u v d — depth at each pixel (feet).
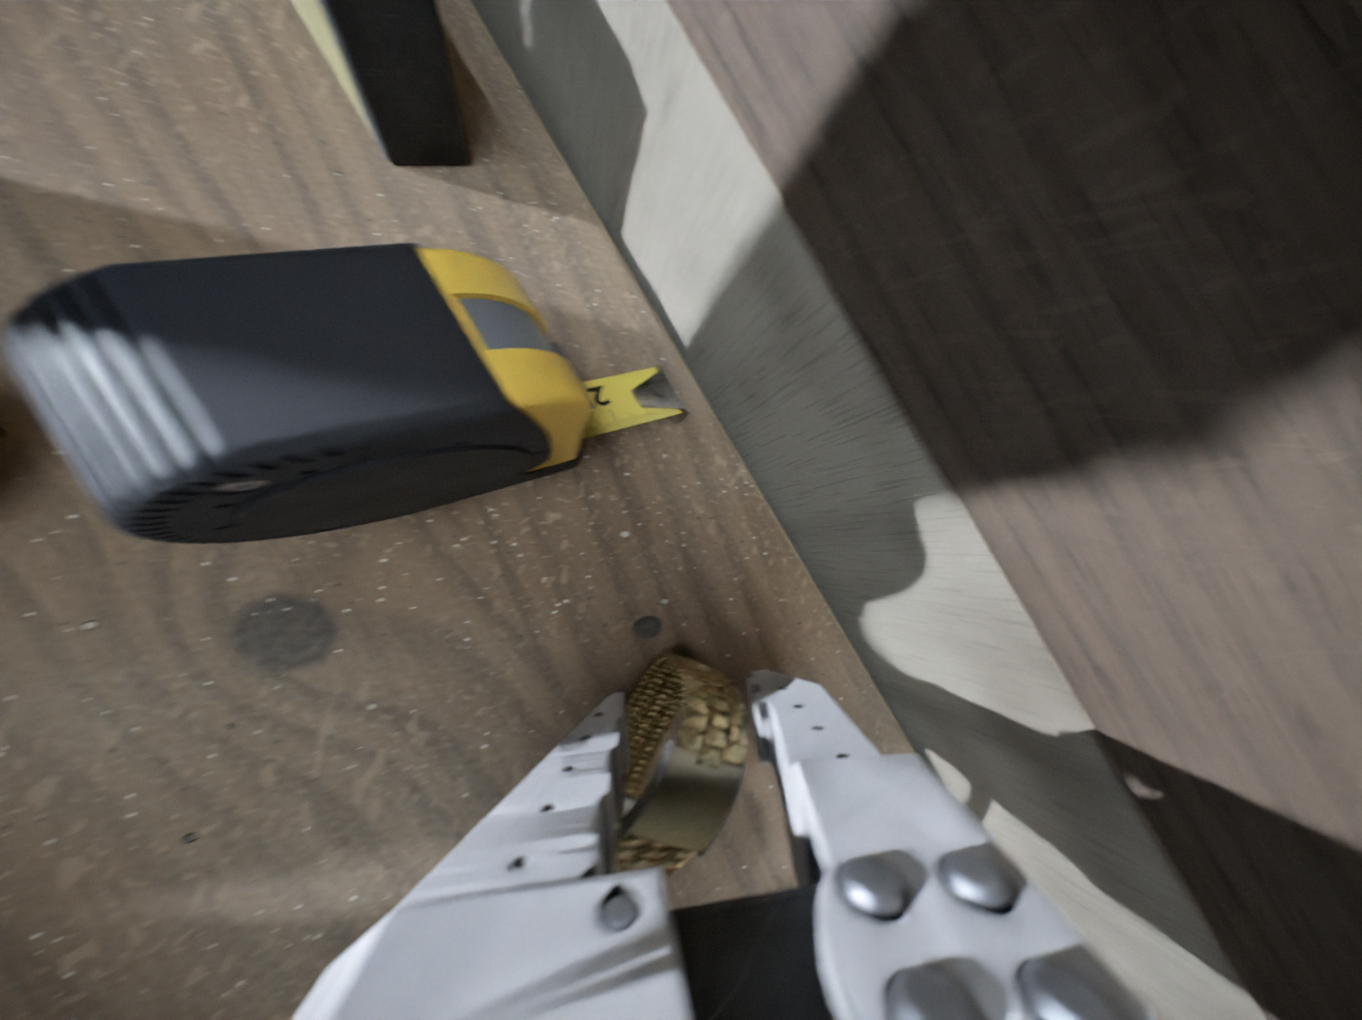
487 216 0.411
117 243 0.314
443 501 0.318
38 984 0.241
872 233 0.231
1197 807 0.239
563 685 0.357
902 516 0.321
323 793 0.295
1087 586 0.229
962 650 0.339
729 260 0.339
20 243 0.297
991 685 0.332
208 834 0.273
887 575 0.371
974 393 0.228
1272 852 0.218
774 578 0.440
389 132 0.360
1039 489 0.225
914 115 0.189
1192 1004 0.322
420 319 0.176
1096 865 0.334
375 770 0.307
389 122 0.352
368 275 0.173
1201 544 0.180
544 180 0.438
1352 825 0.185
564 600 0.370
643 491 0.411
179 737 0.277
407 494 0.260
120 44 0.338
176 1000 0.256
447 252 0.189
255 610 0.301
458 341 0.180
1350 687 0.164
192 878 0.268
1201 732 0.218
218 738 0.283
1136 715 0.242
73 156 0.315
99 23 0.336
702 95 0.282
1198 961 0.297
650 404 0.394
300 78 0.378
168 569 0.291
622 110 0.357
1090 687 0.257
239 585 0.301
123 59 0.337
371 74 0.317
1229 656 0.192
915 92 0.185
